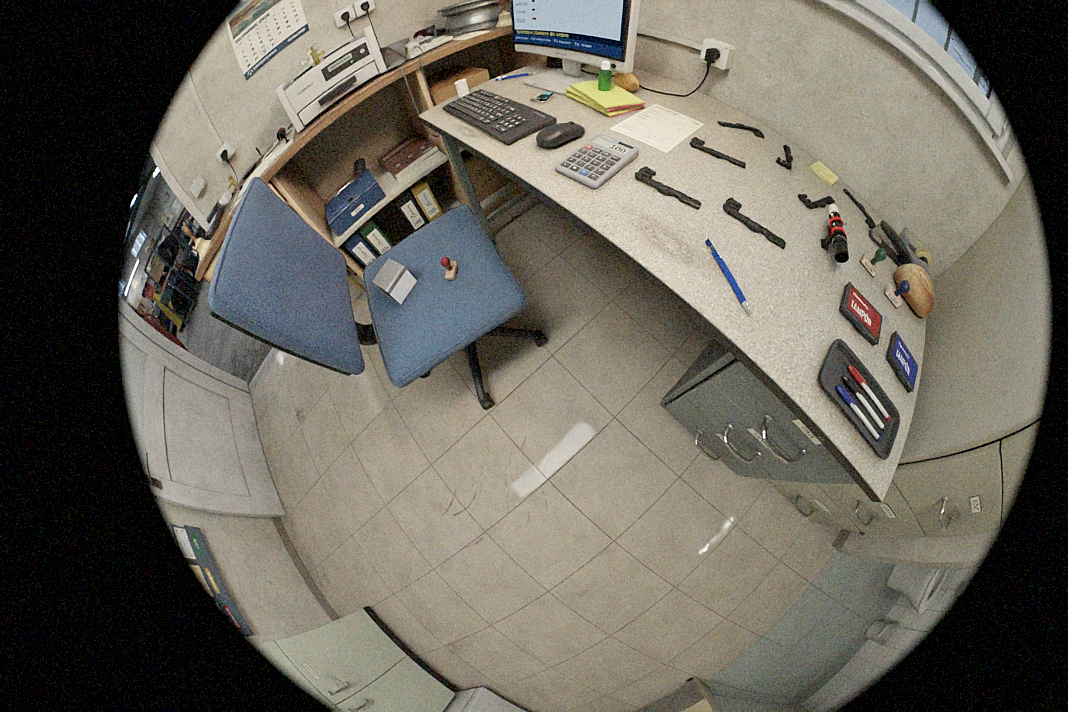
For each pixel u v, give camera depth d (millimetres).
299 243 450
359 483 893
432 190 1438
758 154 554
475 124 597
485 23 697
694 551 801
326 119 492
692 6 461
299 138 455
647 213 462
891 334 355
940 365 280
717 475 923
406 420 1026
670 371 1098
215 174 342
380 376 1103
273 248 346
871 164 435
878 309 380
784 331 371
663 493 911
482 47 1003
